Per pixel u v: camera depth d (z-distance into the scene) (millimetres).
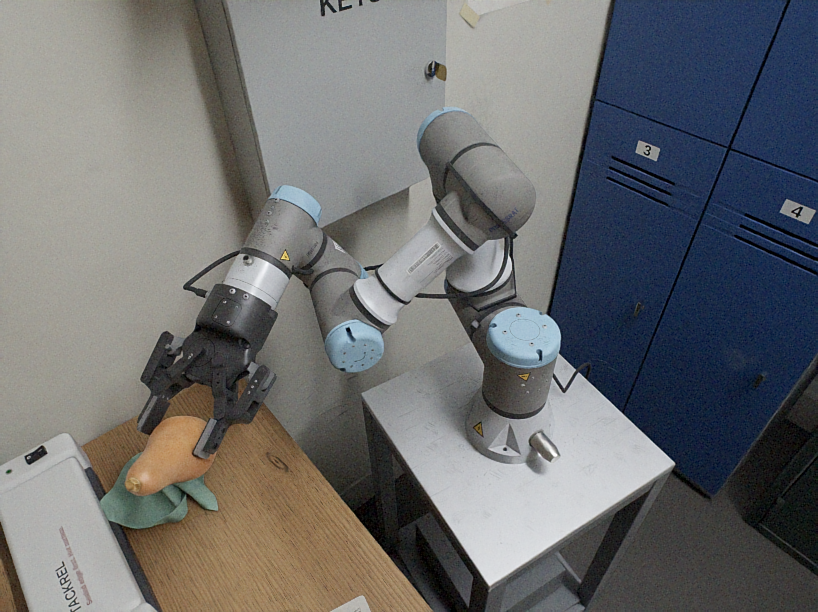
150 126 657
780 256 1466
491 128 1057
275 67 626
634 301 1374
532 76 1054
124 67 607
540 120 1143
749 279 1118
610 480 767
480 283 733
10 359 696
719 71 982
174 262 772
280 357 1014
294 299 960
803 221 989
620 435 818
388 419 849
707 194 1103
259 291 595
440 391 885
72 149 617
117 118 629
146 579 665
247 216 810
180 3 609
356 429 1317
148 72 625
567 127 1220
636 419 1567
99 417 828
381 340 603
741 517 1477
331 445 1284
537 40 1010
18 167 593
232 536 716
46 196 625
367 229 985
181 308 820
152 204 708
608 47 1120
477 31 907
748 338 1181
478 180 536
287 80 643
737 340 1203
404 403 870
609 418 840
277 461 792
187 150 701
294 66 640
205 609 654
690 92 1037
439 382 898
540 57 1040
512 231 566
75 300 710
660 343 1372
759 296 1118
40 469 717
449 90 935
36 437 778
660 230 1224
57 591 607
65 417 791
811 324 1064
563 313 1597
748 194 1042
